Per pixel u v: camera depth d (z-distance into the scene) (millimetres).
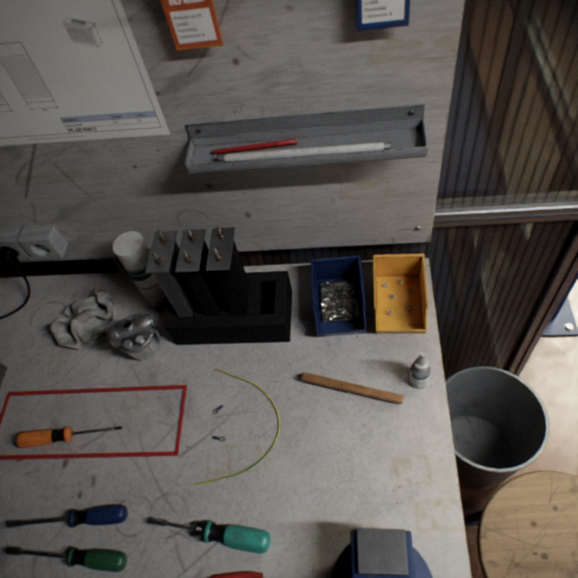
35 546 950
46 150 966
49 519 955
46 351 1181
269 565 882
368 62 792
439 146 921
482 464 1720
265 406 1039
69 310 1223
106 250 1217
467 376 1584
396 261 1118
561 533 1051
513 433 1689
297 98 850
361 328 1101
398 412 996
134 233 1074
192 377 1096
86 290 1263
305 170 981
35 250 1162
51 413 1094
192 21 727
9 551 930
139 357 1102
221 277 966
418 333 1076
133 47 785
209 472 982
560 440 1735
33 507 990
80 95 861
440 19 732
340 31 753
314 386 1048
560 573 1014
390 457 953
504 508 1089
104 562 891
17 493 1009
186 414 1052
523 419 1597
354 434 984
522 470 1700
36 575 923
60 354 1172
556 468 1690
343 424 998
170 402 1071
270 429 1011
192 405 1061
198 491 965
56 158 981
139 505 966
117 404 1085
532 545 1046
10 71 829
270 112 875
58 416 1088
